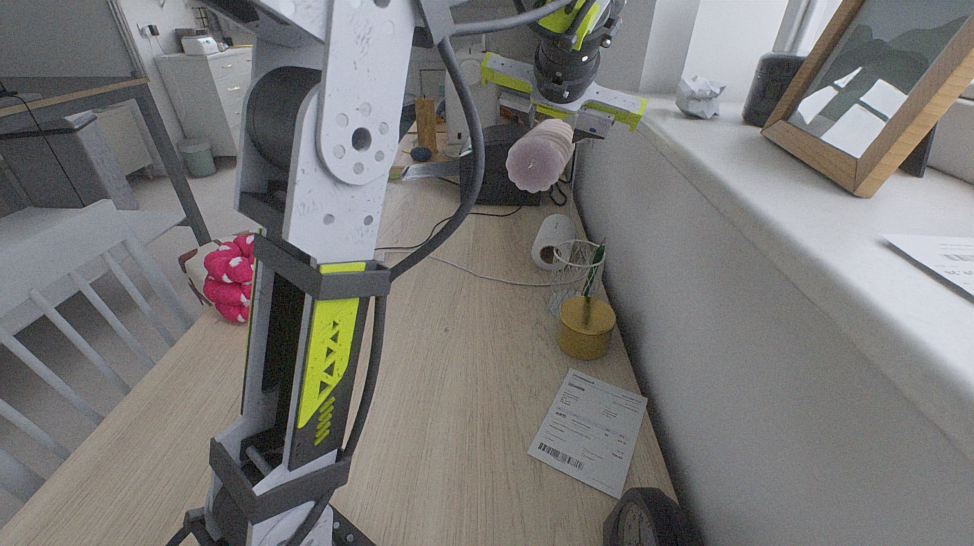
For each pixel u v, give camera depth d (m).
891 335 0.181
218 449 0.254
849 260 0.224
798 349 0.281
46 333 1.710
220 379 0.553
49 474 1.194
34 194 2.227
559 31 0.338
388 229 0.914
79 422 1.345
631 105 0.430
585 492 0.424
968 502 0.176
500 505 0.413
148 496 0.421
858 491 0.231
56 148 2.165
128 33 1.685
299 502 0.253
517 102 0.477
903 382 0.174
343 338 0.233
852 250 0.233
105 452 0.463
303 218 0.192
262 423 0.281
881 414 0.219
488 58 0.456
